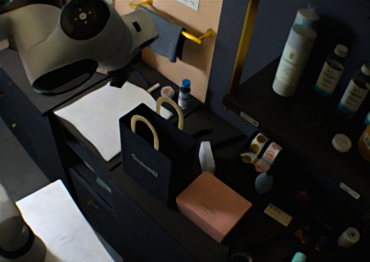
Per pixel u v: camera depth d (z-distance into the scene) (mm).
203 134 1174
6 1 1629
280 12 843
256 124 723
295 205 1010
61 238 1026
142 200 976
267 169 1023
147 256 1219
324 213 975
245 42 665
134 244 1254
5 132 2216
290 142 681
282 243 919
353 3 686
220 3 992
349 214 999
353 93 695
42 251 962
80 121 1153
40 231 1031
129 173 1016
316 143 686
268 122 714
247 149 1119
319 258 890
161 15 1207
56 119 1245
